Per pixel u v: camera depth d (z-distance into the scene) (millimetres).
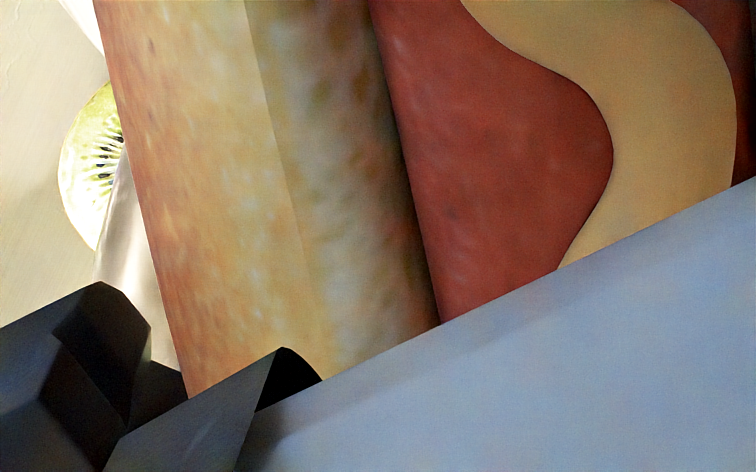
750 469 63
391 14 105
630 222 103
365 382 83
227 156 110
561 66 99
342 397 83
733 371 68
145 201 125
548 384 74
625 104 100
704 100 100
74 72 487
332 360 114
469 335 81
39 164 495
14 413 128
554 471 69
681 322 72
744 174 111
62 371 131
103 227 344
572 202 106
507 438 73
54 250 508
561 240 107
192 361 126
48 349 133
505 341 78
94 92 482
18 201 497
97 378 137
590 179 105
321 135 108
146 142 120
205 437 83
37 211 501
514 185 107
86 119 480
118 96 124
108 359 138
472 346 80
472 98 105
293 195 109
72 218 474
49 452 129
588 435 70
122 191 339
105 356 138
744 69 109
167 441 86
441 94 106
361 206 111
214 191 113
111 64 123
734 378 68
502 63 103
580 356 74
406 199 115
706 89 100
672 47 99
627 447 68
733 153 104
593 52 98
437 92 106
